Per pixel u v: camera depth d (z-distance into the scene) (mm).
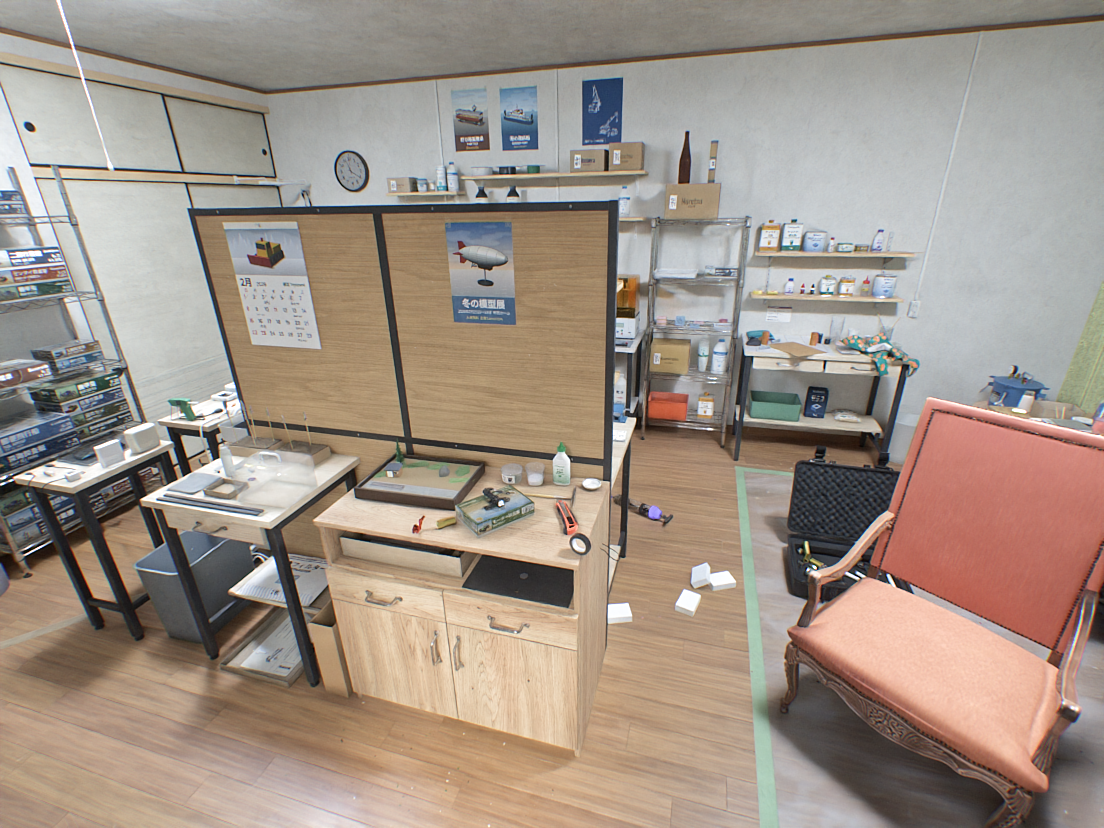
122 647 2052
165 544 2076
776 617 2140
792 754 1612
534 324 1577
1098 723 1689
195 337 3528
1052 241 2919
